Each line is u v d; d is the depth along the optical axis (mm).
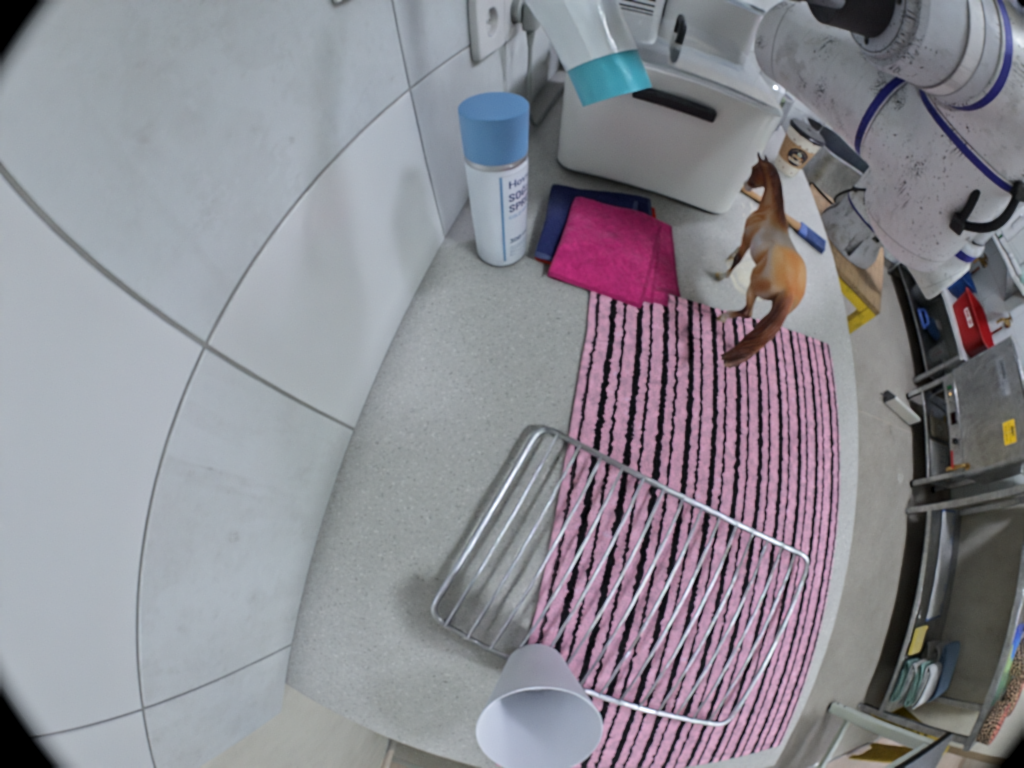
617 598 265
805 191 494
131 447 89
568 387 339
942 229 110
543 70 523
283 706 207
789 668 220
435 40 208
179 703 77
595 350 349
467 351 350
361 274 262
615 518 291
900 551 981
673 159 372
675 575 271
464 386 337
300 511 246
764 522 286
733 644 240
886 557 983
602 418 324
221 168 105
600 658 233
